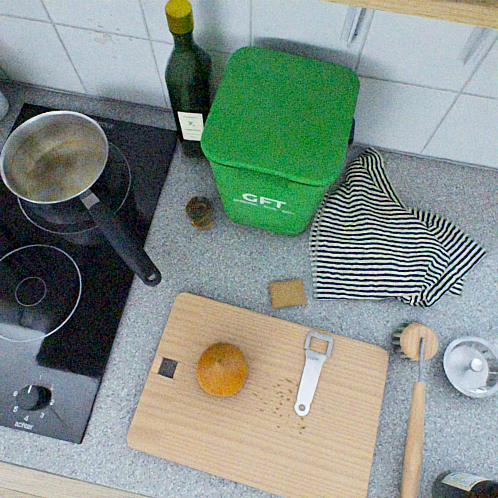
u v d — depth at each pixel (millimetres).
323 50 586
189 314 632
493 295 662
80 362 615
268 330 625
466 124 658
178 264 674
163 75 696
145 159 734
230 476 558
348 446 572
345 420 583
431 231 694
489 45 528
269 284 659
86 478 569
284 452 568
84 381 606
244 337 621
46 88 786
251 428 578
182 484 567
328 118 523
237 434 575
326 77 545
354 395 594
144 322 642
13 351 620
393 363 625
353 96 535
